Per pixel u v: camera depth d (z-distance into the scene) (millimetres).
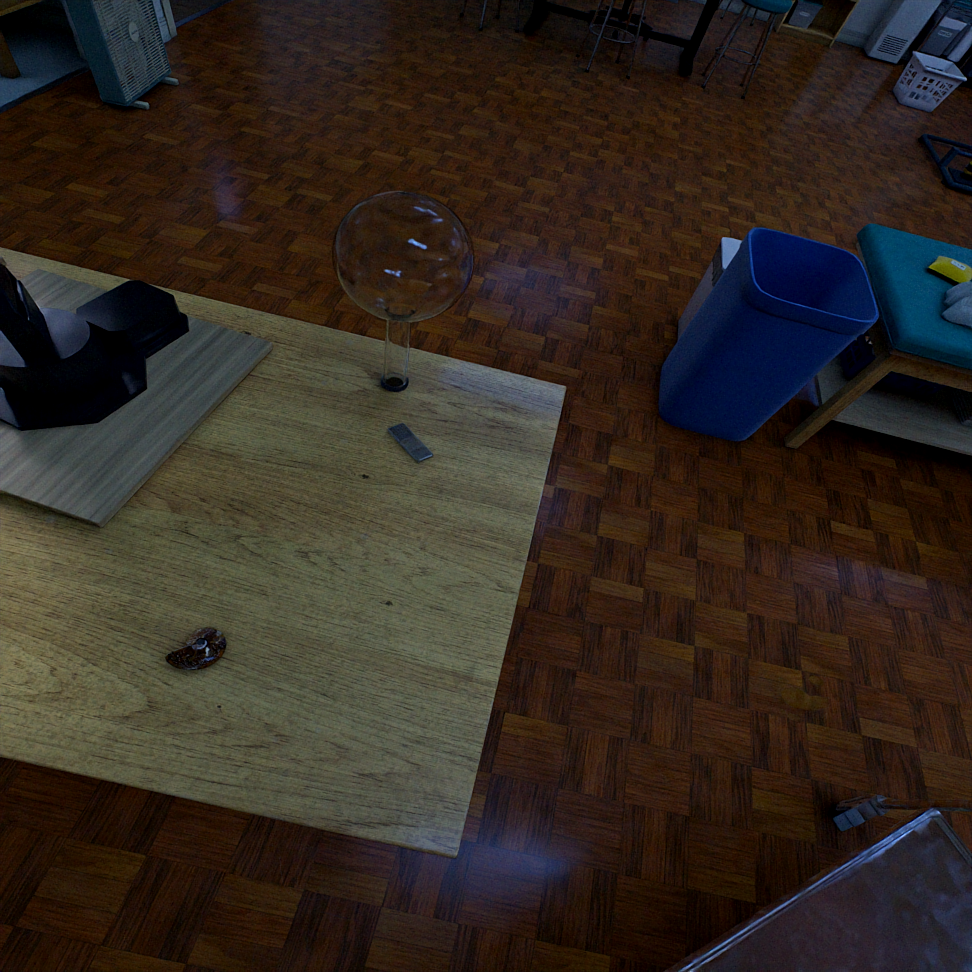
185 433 751
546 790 1256
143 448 723
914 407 1986
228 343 854
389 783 565
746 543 1753
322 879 1095
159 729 558
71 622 602
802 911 998
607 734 1349
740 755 1372
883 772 1406
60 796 1101
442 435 839
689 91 4075
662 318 2366
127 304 794
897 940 996
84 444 712
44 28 2972
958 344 1504
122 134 2501
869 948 982
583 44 4023
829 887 1027
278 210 2360
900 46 5394
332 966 1024
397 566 705
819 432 2116
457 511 767
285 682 604
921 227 3371
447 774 579
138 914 1020
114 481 690
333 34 3578
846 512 1902
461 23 4104
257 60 3171
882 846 1069
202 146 2553
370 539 720
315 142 2742
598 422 1948
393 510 751
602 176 3041
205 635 607
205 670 597
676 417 1961
